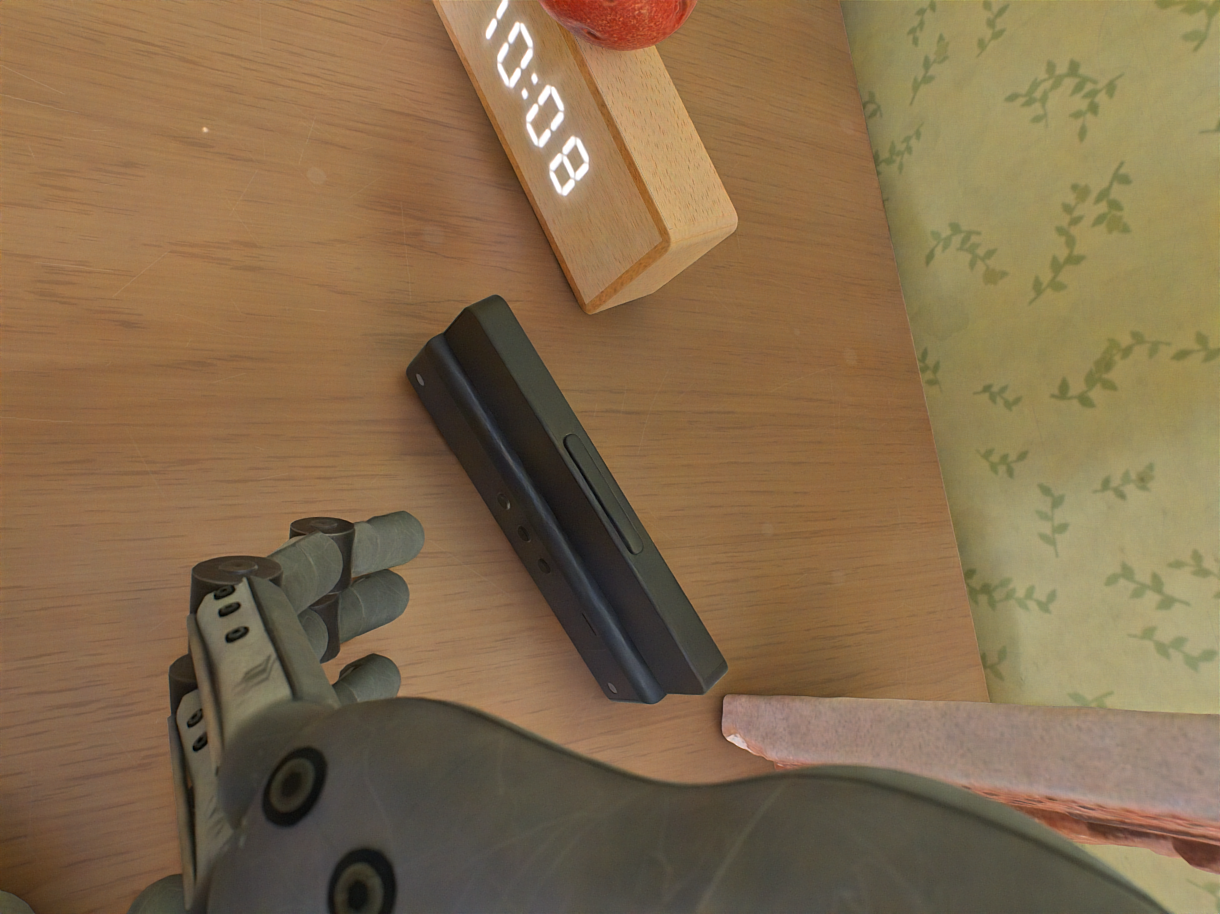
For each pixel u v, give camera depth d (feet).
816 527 1.258
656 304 1.205
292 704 0.329
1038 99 1.443
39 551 0.745
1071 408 1.387
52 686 0.725
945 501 1.435
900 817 0.226
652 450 1.133
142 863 0.727
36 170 0.824
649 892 0.227
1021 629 1.464
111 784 0.729
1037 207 1.443
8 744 0.701
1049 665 1.418
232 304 0.890
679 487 1.141
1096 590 1.348
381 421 0.943
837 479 1.309
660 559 0.867
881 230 1.543
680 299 1.233
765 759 1.099
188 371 0.849
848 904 0.206
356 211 0.994
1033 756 0.671
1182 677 1.237
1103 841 0.721
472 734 0.284
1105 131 1.341
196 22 0.951
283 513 0.862
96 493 0.779
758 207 1.378
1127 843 0.674
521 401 0.843
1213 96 1.207
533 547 0.940
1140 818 0.621
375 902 0.248
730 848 0.227
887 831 0.221
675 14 0.861
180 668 0.486
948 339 1.604
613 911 0.227
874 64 1.774
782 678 1.149
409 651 0.893
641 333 1.177
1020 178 1.471
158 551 0.793
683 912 0.219
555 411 0.847
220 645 0.399
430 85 1.098
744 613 1.144
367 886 0.251
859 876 0.211
